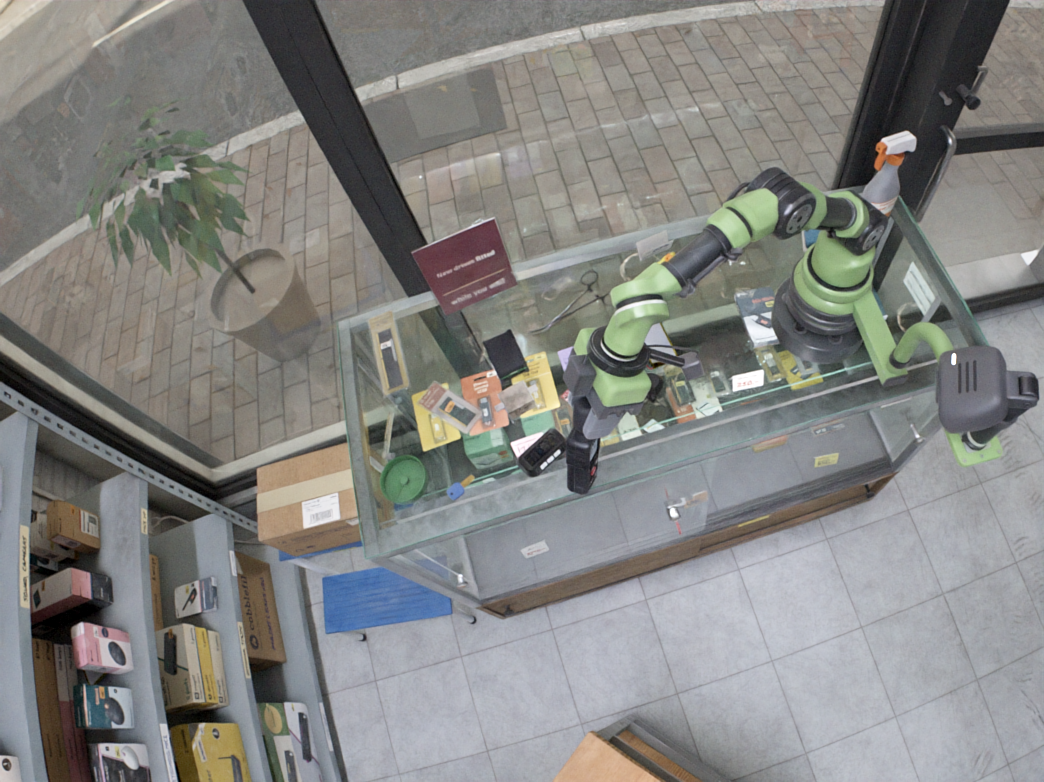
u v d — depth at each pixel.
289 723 1.496
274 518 1.294
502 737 1.743
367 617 1.618
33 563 0.948
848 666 1.857
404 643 1.818
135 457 1.413
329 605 1.622
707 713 1.797
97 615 1.006
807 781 1.739
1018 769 1.758
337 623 1.607
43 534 0.939
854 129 1.350
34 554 0.959
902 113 1.252
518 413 1.044
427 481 1.003
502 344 1.071
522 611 1.793
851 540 1.988
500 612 1.725
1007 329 2.292
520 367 1.060
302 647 1.678
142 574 1.048
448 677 1.792
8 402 0.729
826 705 1.816
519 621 1.861
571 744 1.748
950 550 1.990
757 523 1.817
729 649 1.862
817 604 1.917
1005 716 1.814
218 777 1.115
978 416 0.584
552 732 1.757
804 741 1.778
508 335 1.077
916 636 1.893
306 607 1.833
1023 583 1.961
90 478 1.345
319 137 0.888
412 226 1.170
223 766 1.150
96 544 1.043
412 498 0.980
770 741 1.775
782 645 1.872
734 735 1.778
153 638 1.025
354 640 1.810
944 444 2.114
